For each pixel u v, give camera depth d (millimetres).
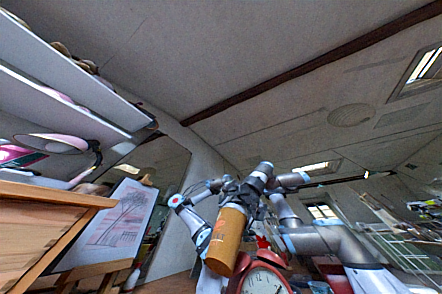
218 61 912
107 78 867
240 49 861
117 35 660
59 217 189
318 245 317
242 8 658
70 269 275
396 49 1066
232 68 992
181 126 1521
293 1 673
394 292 224
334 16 783
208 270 363
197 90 1138
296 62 1063
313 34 864
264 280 188
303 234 343
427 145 2326
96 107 632
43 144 393
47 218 179
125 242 401
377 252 2921
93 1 537
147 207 548
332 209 3989
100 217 372
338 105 1521
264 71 1085
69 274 258
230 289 178
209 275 350
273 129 1824
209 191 617
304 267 570
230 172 2318
